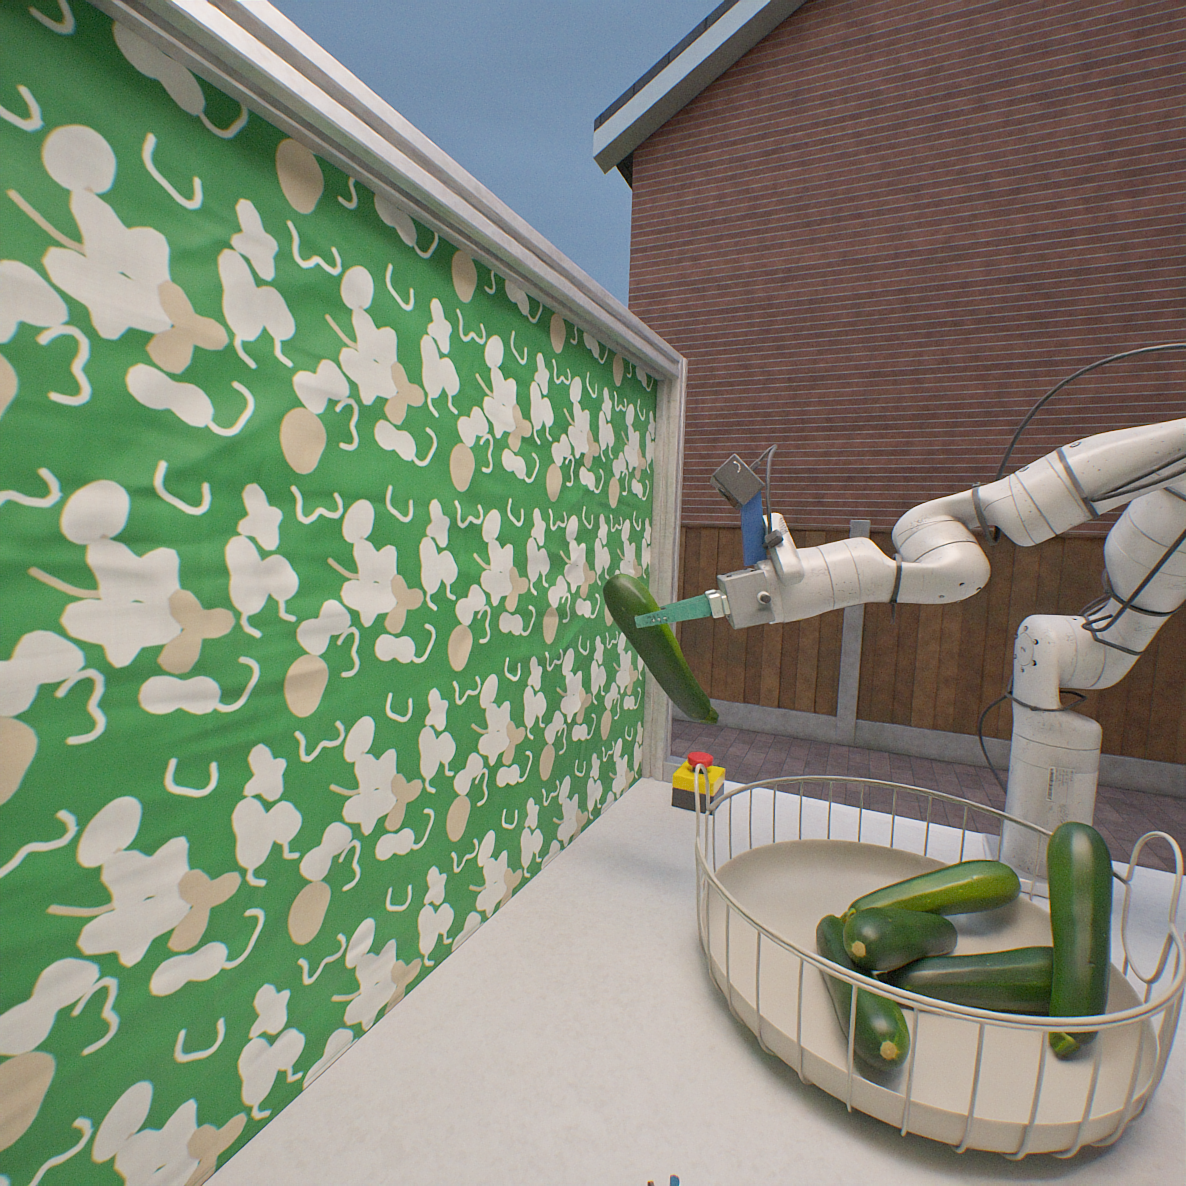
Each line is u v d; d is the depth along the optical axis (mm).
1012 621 3093
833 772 3048
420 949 587
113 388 328
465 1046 518
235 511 393
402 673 539
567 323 753
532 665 735
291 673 438
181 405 360
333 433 456
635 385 952
